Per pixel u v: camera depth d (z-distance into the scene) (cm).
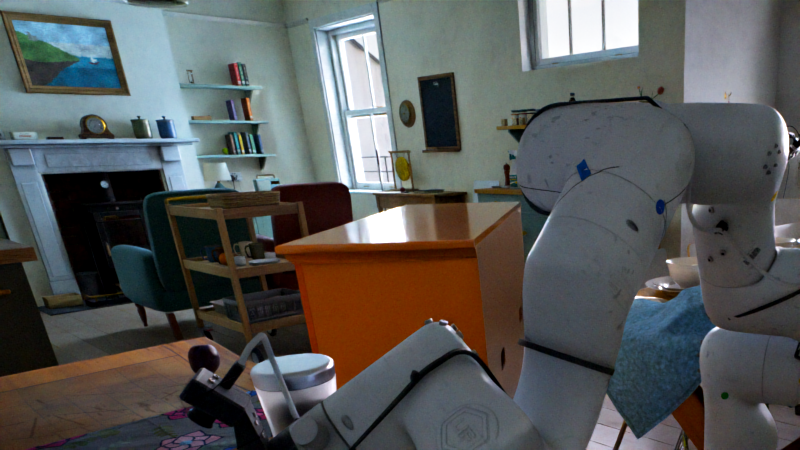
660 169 49.2
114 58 580.7
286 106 731.9
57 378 117.6
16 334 201.5
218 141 691.8
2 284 196.4
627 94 471.5
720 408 84.2
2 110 538.6
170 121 609.5
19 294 199.8
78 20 556.9
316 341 190.9
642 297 179.4
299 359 55.2
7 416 103.6
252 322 397.7
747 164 57.2
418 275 184.2
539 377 54.6
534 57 526.4
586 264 46.6
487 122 567.7
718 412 84.7
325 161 747.3
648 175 48.7
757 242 69.0
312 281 184.3
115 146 595.7
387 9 603.7
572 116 52.0
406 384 45.8
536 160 53.4
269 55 707.5
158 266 448.2
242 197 376.2
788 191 545.8
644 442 285.0
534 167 53.8
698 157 57.8
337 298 186.2
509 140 557.9
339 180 738.9
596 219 47.3
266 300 400.6
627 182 48.2
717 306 75.3
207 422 44.9
